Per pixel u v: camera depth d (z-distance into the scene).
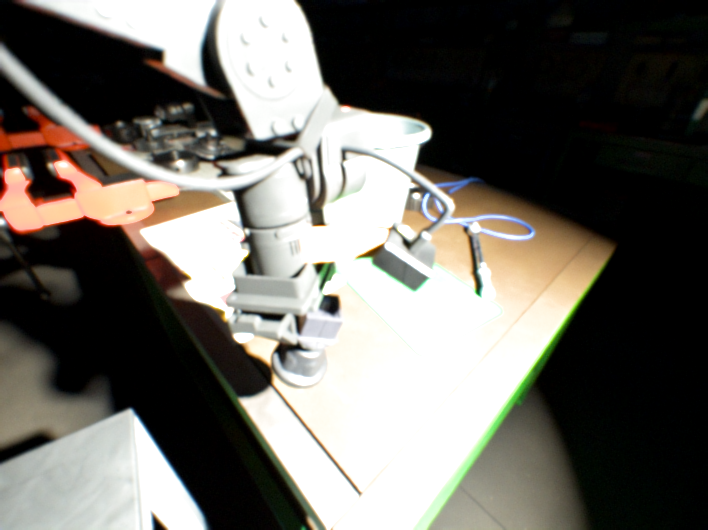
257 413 0.426
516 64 2.629
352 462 0.379
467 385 0.471
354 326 0.565
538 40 2.464
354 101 3.256
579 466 1.166
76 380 1.411
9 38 3.755
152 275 0.740
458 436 0.408
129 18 0.143
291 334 0.287
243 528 0.993
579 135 2.000
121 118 2.488
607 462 1.180
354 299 0.626
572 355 1.596
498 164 3.020
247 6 0.158
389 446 0.396
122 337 1.623
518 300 0.635
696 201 2.163
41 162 3.902
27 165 0.730
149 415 1.287
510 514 1.040
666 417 1.333
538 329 0.570
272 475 1.118
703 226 2.183
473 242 0.824
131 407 1.313
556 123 2.106
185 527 0.582
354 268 0.710
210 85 0.176
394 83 3.445
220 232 0.836
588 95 2.278
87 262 2.165
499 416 1.098
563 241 0.840
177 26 0.156
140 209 0.892
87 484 0.357
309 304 0.252
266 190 0.220
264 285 0.249
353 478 0.365
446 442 0.401
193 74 0.169
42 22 3.871
